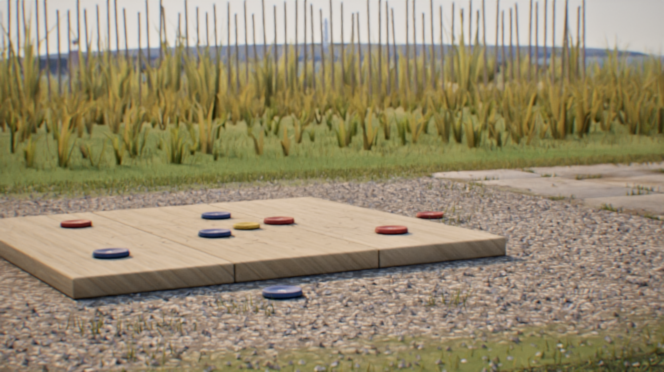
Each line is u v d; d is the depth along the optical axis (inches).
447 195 111.57
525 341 54.19
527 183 121.74
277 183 125.23
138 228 84.22
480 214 98.31
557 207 102.15
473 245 76.63
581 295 64.60
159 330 57.61
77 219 86.53
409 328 57.26
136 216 90.59
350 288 67.42
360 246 74.57
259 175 133.81
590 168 136.90
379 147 165.71
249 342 54.88
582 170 134.66
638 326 57.08
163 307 62.97
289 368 50.02
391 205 105.14
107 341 55.52
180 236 79.93
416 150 166.65
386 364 50.45
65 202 109.68
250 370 49.79
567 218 94.82
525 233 87.43
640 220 92.73
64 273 66.74
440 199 109.08
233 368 50.15
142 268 67.78
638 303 62.34
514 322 58.25
